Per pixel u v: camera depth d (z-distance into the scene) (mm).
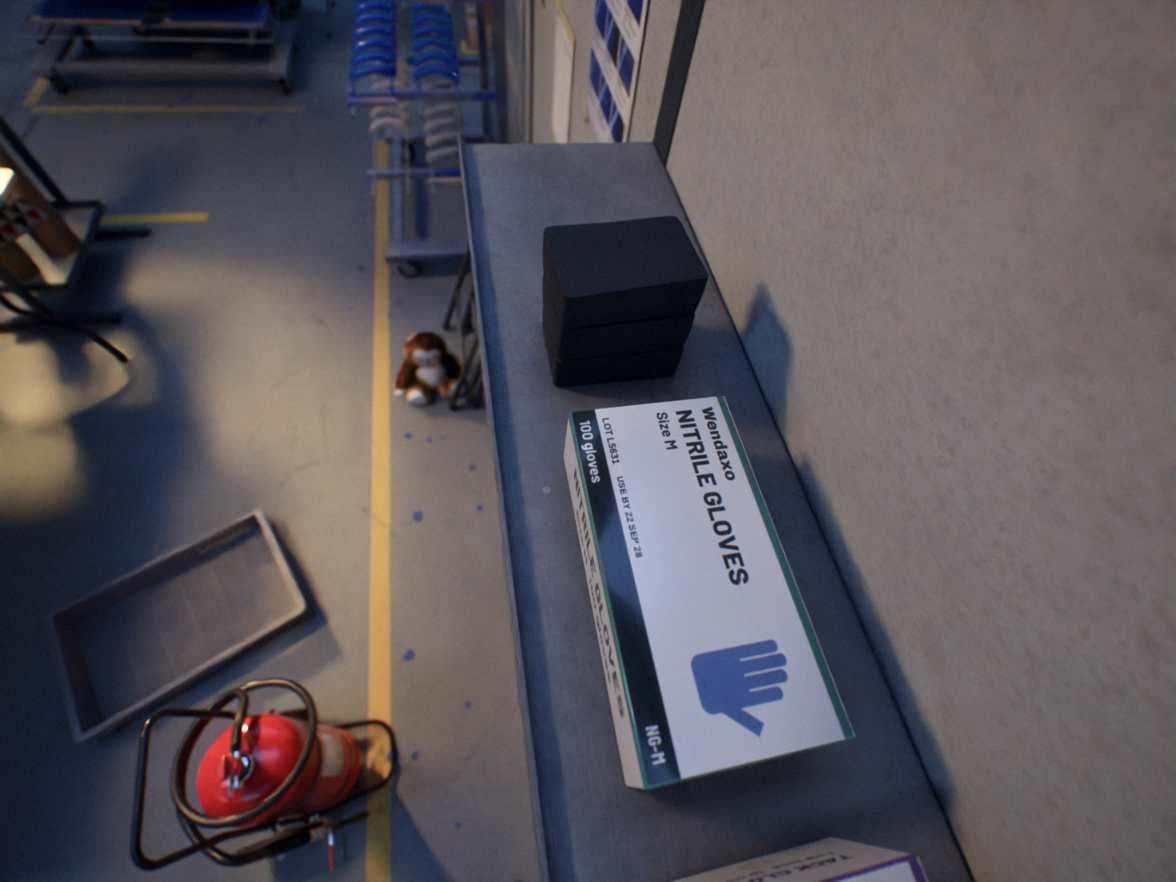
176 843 1408
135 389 2091
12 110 2897
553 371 491
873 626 410
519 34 1954
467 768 1557
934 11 303
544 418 486
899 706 391
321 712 1593
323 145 3009
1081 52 235
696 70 600
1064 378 256
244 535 1831
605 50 918
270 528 1800
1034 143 258
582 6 1049
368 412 2142
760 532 372
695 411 421
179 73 3011
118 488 1882
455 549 1889
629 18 783
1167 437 220
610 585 342
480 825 1491
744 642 332
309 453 2024
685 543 362
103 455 1939
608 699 371
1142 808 244
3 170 1602
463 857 1452
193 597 1716
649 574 349
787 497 468
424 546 1883
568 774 346
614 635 328
